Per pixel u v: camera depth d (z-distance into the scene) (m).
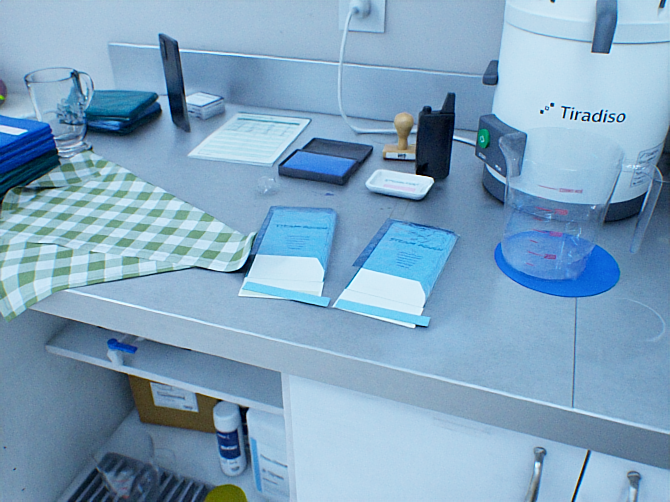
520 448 0.618
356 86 1.120
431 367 0.578
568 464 0.607
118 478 1.378
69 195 0.884
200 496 1.327
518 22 0.743
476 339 0.611
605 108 0.719
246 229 0.801
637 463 0.576
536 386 0.555
